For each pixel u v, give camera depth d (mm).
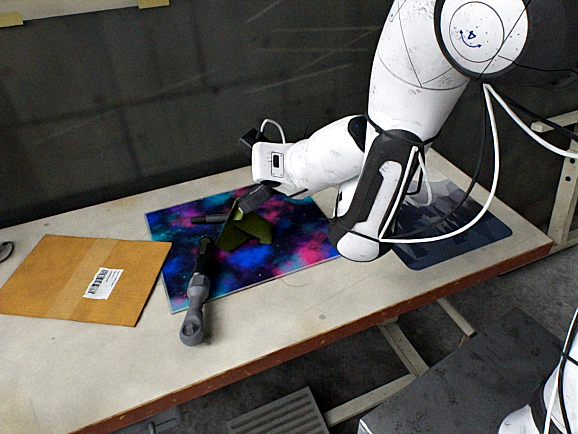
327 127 633
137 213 1012
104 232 963
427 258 878
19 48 819
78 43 853
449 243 910
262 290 826
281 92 1100
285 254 892
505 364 736
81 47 859
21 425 640
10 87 851
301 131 1197
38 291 831
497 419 666
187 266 873
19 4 778
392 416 673
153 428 710
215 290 823
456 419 668
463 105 1395
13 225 1020
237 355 720
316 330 754
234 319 776
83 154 988
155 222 979
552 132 1684
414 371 1401
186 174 1129
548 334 779
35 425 639
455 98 478
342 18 1048
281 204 1019
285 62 1056
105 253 903
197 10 906
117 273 861
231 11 934
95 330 765
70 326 773
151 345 739
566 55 291
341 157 607
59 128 933
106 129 976
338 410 1319
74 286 836
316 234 937
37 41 824
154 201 1045
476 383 712
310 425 1260
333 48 1086
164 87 973
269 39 1005
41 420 645
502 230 937
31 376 700
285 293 819
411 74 447
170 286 834
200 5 902
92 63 884
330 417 1304
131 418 668
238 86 1043
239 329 760
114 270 868
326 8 1017
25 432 632
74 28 836
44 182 990
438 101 468
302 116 1169
